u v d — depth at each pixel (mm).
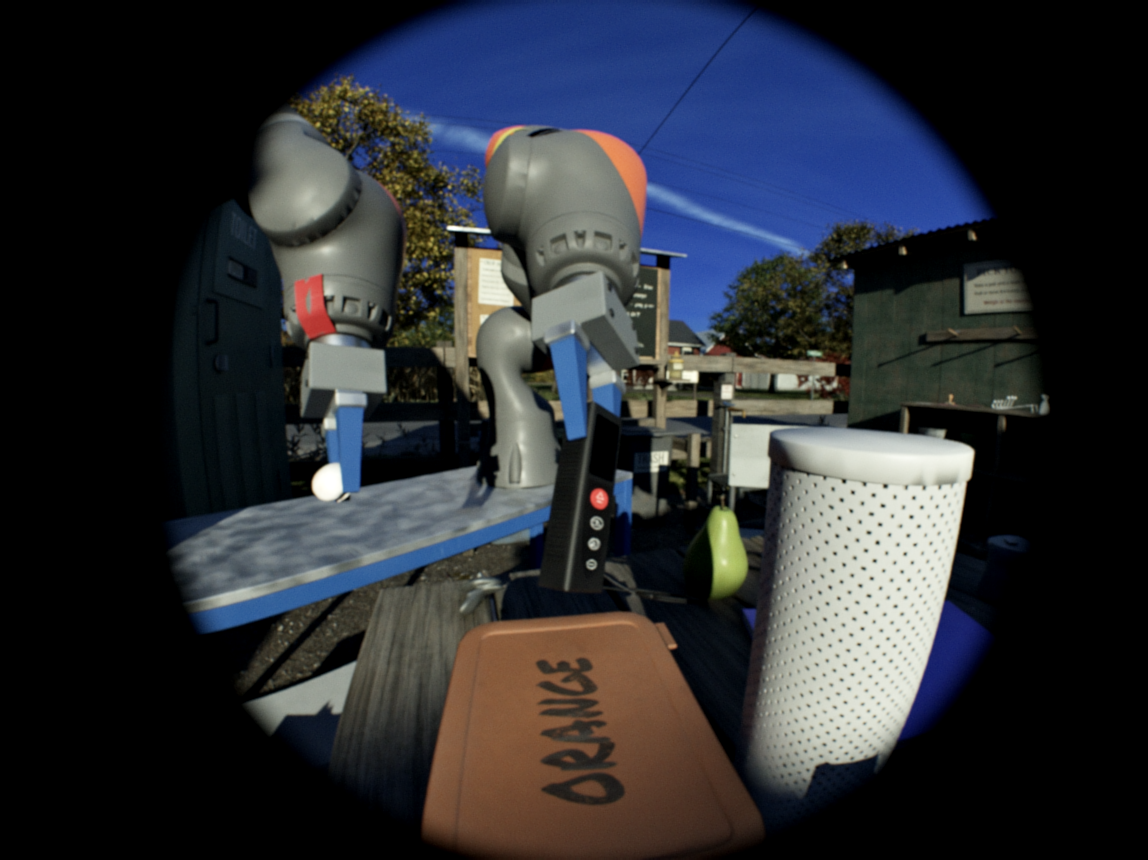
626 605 400
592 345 293
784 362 3658
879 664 117
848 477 117
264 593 447
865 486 117
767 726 144
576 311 281
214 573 451
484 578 390
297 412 2411
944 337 2775
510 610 386
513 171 320
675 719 178
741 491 2533
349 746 213
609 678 208
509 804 133
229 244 1480
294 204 290
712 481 3048
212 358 1431
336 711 687
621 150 352
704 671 301
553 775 147
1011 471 2265
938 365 2856
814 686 128
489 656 223
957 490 112
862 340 3513
